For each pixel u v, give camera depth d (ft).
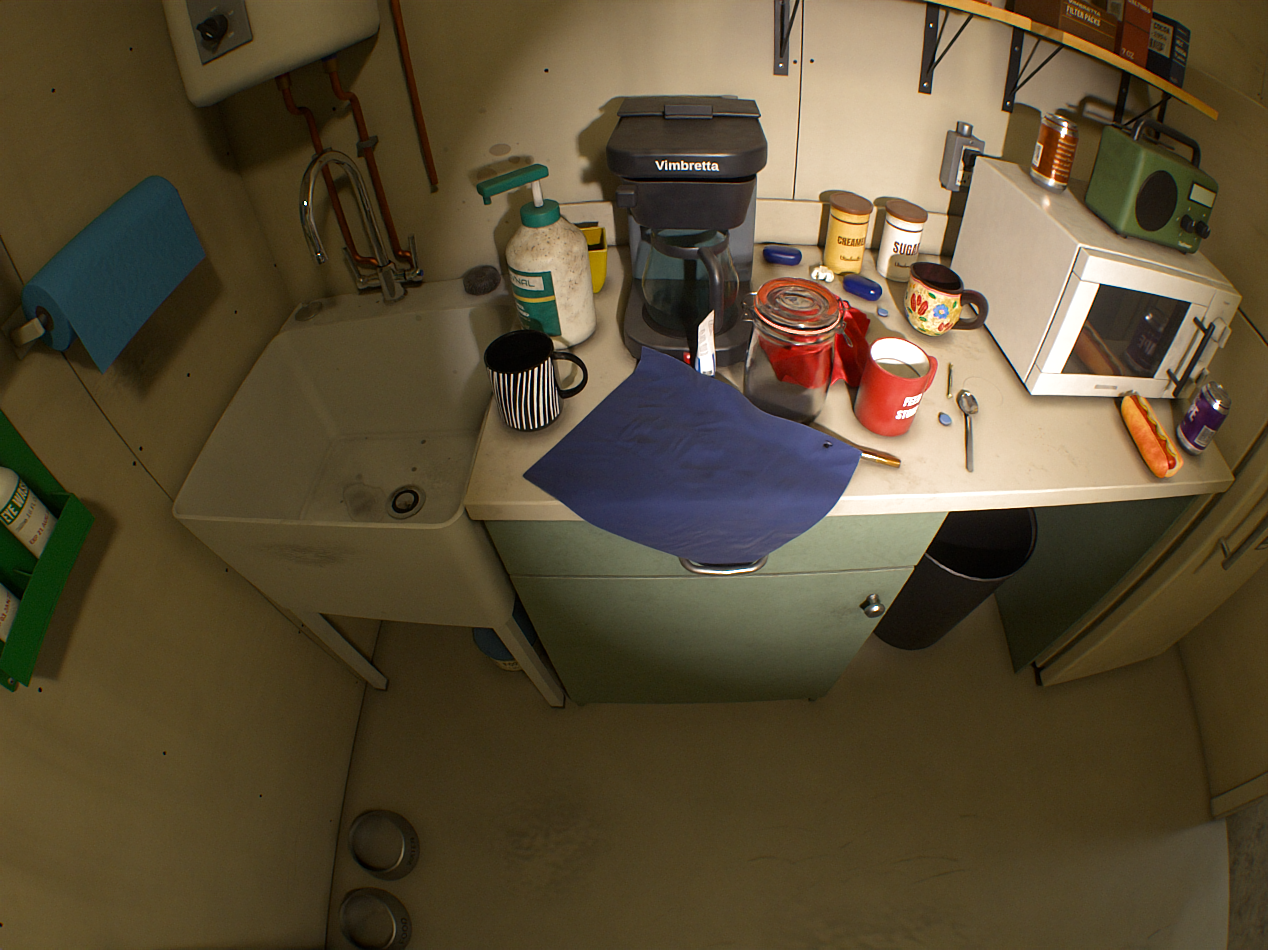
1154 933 1.957
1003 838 3.192
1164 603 2.700
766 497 2.018
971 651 4.363
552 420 2.277
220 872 2.203
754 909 3.219
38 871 0.912
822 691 3.908
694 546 2.212
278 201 3.017
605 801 3.901
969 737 3.853
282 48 1.642
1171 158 1.397
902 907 3.020
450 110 2.666
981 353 2.490
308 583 2.835
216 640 2.756
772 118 2.661
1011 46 2.008
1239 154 1.330
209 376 2.804
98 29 1.218
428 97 2.593
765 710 4.295
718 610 2.843
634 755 4.140
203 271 2.641
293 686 3.503
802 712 4.245
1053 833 3.079
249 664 3.045
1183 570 2.333
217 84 1.676
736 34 2.303
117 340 1.671
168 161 2.130
